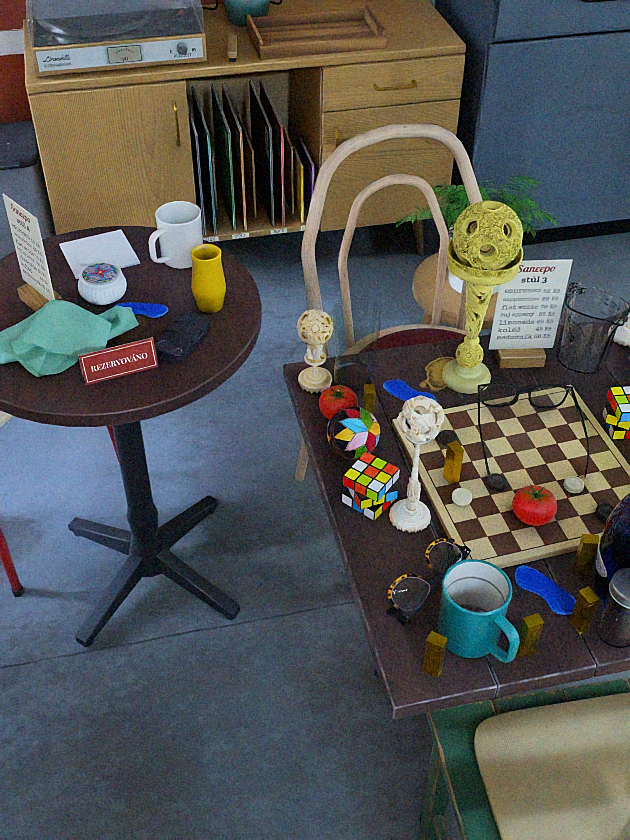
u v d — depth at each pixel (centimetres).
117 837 176.8
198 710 195.3
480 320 147.4
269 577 219.5
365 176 281.7
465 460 141.7
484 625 113.6
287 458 246.6
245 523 230.9
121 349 154.7
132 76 247.5
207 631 208.9
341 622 210.8
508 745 137.5
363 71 259.8
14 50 278.9
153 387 154.7
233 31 267.6
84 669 202.0
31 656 204.2
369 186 189.1
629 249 316.0
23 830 177.6
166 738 190.9
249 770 186.2
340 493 138.5
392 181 189.8
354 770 186.3
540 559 130.0
